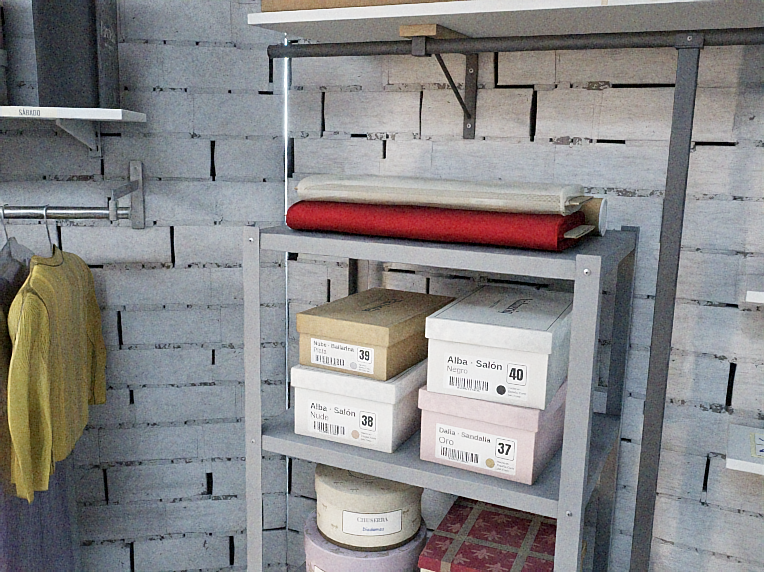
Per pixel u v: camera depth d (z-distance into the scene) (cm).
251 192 184.4
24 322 127.5
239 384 193.5
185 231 183.6
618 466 155.0
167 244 183.7
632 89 147.4
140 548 197.3
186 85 177.1
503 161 160.9
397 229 124.0
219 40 176.4
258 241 132.3
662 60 144.4
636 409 157.4
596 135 151.9
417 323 139.2
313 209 131.0
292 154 186.0
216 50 176.7
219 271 186.7
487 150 162.0
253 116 181.0
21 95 171.5
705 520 155.0
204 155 180.8
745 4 107.1
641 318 153.9
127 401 189.3
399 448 134.8
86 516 193.2
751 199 141.7
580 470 113.7
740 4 107.2
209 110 179.0
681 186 119.1
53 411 139.7
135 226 180.8
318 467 151.4
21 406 126.4
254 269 133.7
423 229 121.9
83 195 178.0
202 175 181.6
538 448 122.6
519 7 116.1
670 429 155.3
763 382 146.0
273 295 190.3
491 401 122.6
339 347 135.2
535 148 157.6
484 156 162.5
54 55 141.4
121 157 177.7
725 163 142.5
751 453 134.0
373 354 131.9
